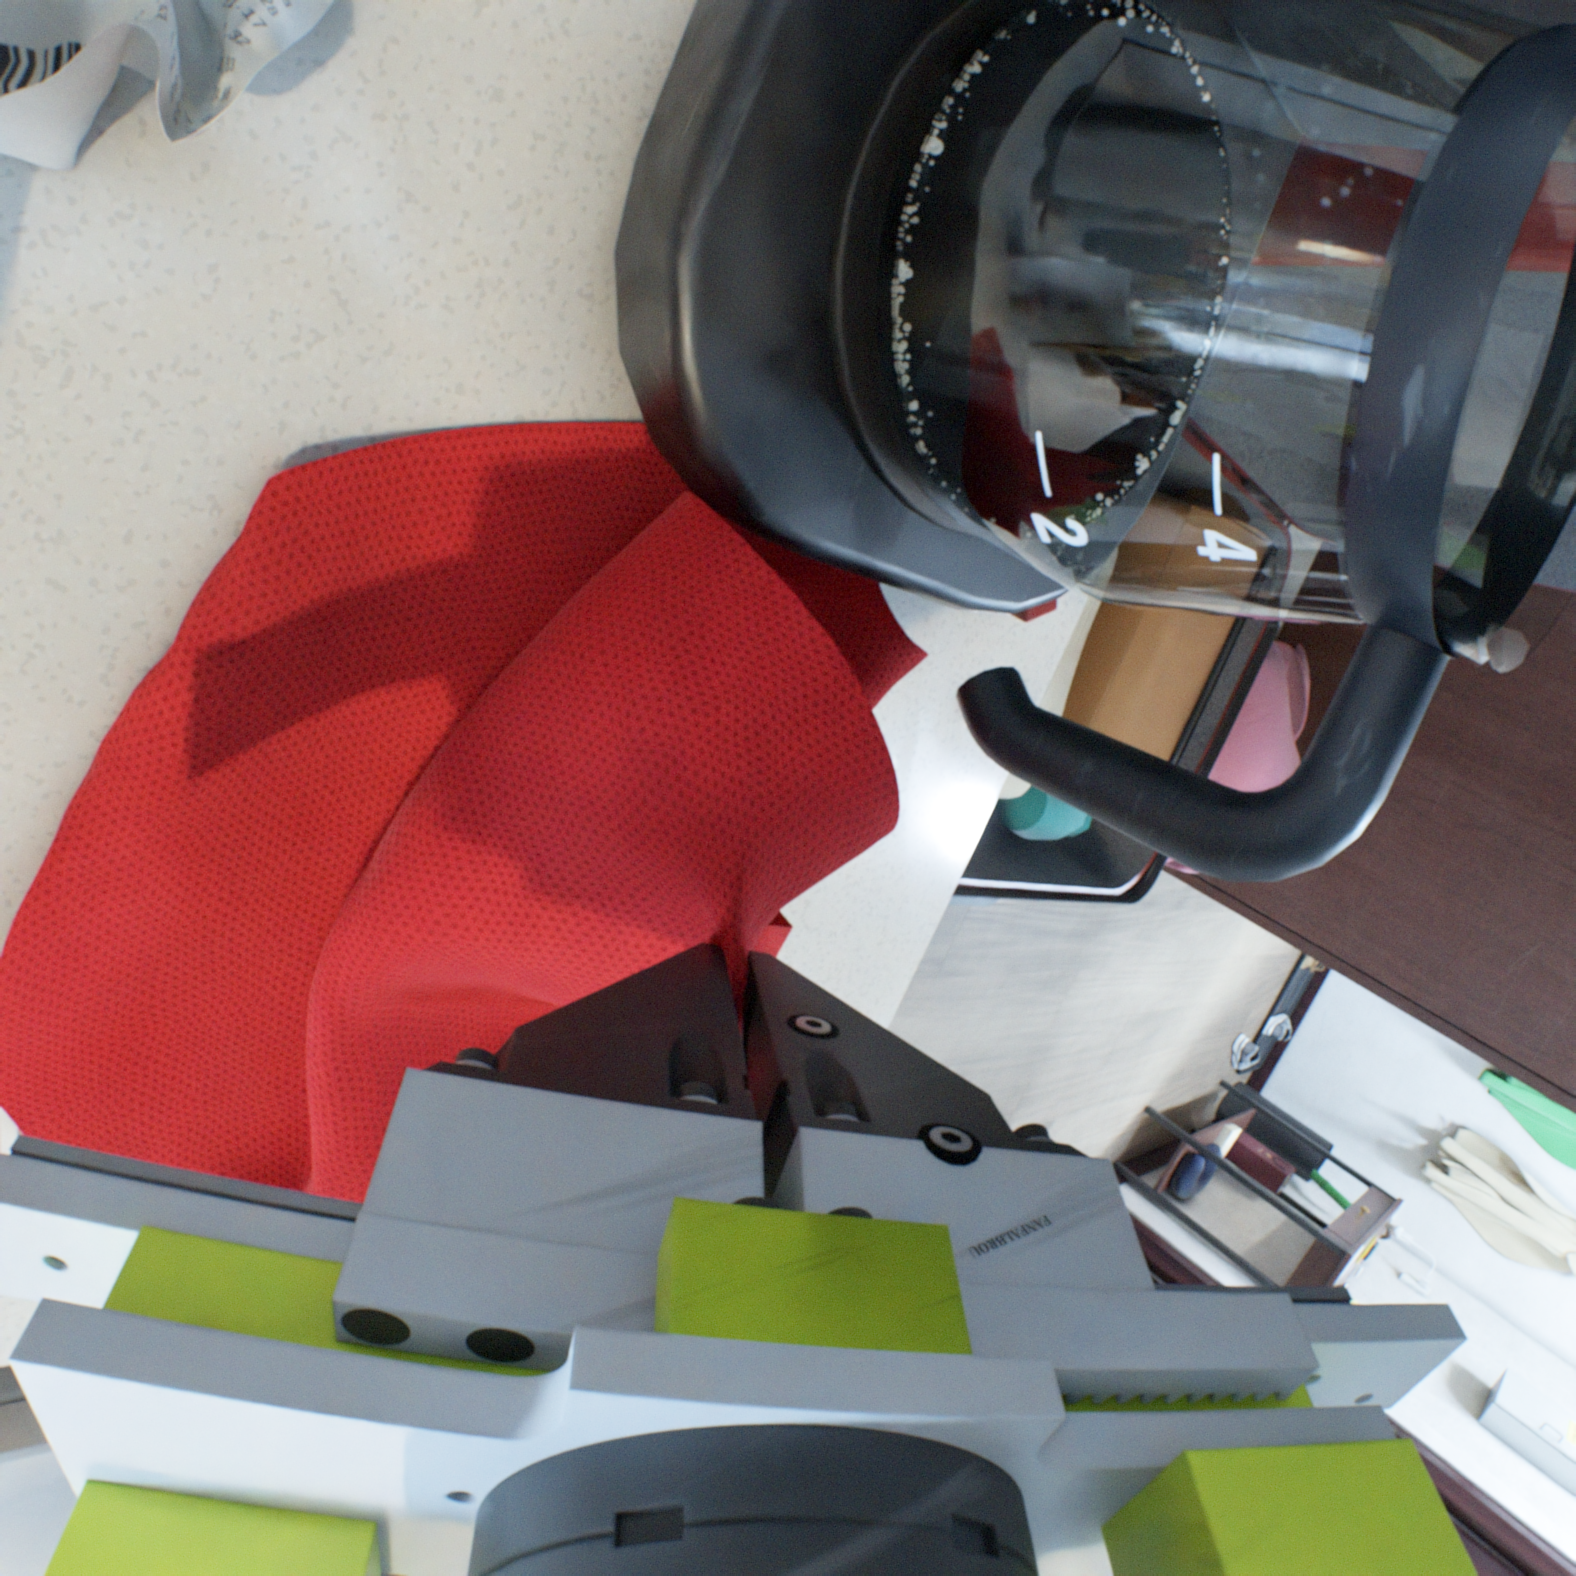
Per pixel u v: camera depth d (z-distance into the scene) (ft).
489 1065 0.396
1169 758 2.771
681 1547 0.234
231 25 0.370
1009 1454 0.285
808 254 0.556
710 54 0.495
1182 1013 10.788
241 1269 0.305
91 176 0.399
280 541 0.510
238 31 0.371
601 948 0.607
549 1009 0.767
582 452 0.628
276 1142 0.670
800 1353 0.274
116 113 0.394
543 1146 0.354
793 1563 0.231
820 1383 0.268
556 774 0.580
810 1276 0.297
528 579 0.640
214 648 0.502
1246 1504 0.283
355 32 0.440
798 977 0.577
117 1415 0.252
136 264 0.427
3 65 0.334
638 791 0.564
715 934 0.597
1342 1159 13.257
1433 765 4.074
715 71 0.490
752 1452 0.255
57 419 0.434
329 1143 0.616
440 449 0.566
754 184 0.514
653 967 0.541
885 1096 0.449
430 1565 0.315
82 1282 0.323
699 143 0.496
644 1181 0.353
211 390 0.476
